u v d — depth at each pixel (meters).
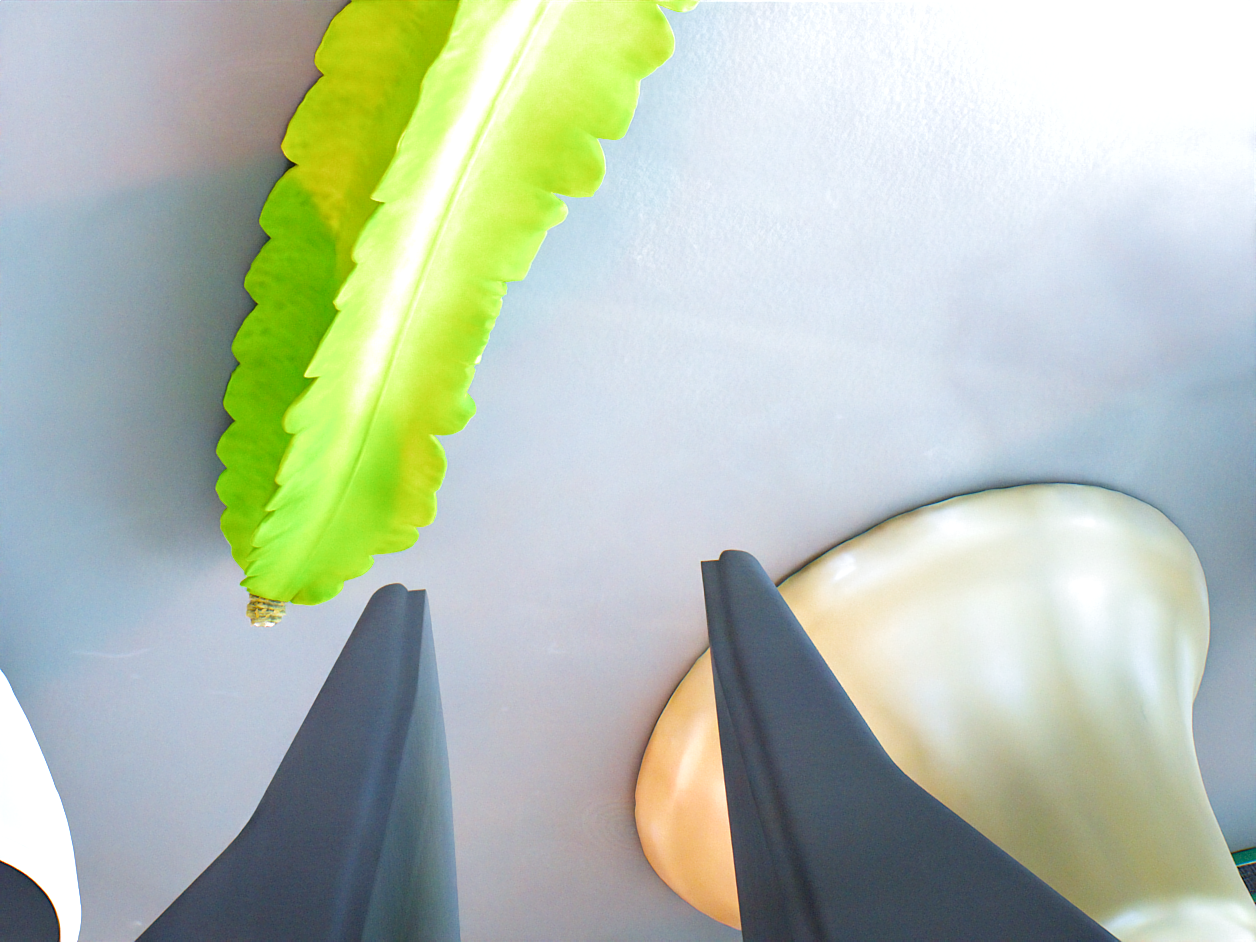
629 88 0.300
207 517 0.343
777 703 0.150
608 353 0.349
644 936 0.423
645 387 0.355
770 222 0.346
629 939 0.422
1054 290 0.370
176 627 0.352
